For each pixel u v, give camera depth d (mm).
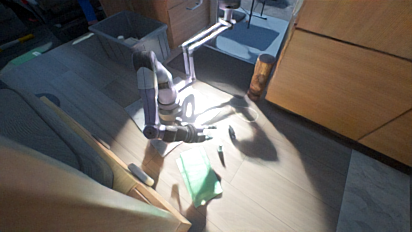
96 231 94
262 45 2690
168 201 626
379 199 617
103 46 1060
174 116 803
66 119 491
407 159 601
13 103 395
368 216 586
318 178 665
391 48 430
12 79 1046
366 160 704
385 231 560
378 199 617
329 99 622
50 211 61
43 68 1105
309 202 616
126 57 983
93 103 917
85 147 347
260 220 585
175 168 698
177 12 1047
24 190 51
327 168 688
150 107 463
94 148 434
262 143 759
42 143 333
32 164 66
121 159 726
